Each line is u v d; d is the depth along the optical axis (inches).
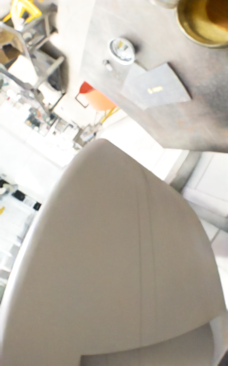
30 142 306.22
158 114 20.46
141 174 2.26
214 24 4.31
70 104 169.84
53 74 84.72
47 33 45.35
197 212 19.40
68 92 131.90
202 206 20.29
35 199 338.40
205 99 11.87
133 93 18.61
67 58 71.80
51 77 95.70
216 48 3.22
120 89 20.16
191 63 9.18
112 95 23.39
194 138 19.63
